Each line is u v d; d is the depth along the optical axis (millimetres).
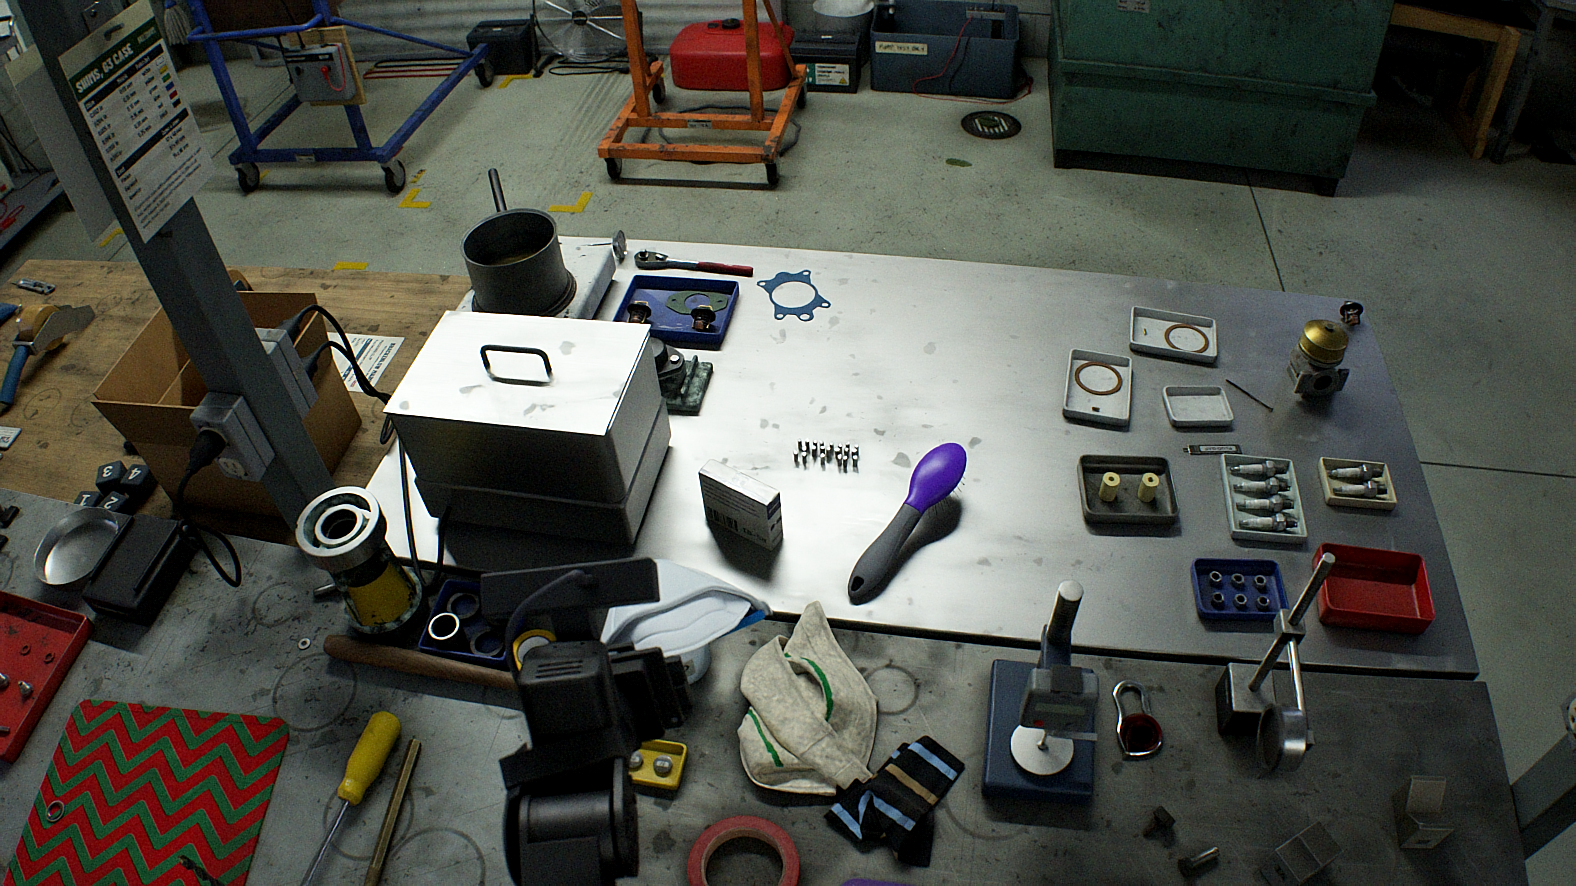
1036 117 3716
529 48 4221
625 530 1178
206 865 916
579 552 1209
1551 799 815
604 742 610
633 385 1142
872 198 3349
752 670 1056
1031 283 1536
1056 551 1170
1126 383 1361
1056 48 3228
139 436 1306
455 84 3870
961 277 1555
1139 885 875
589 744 609
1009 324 1469
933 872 905
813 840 936
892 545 1154
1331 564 798
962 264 1579
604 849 559
